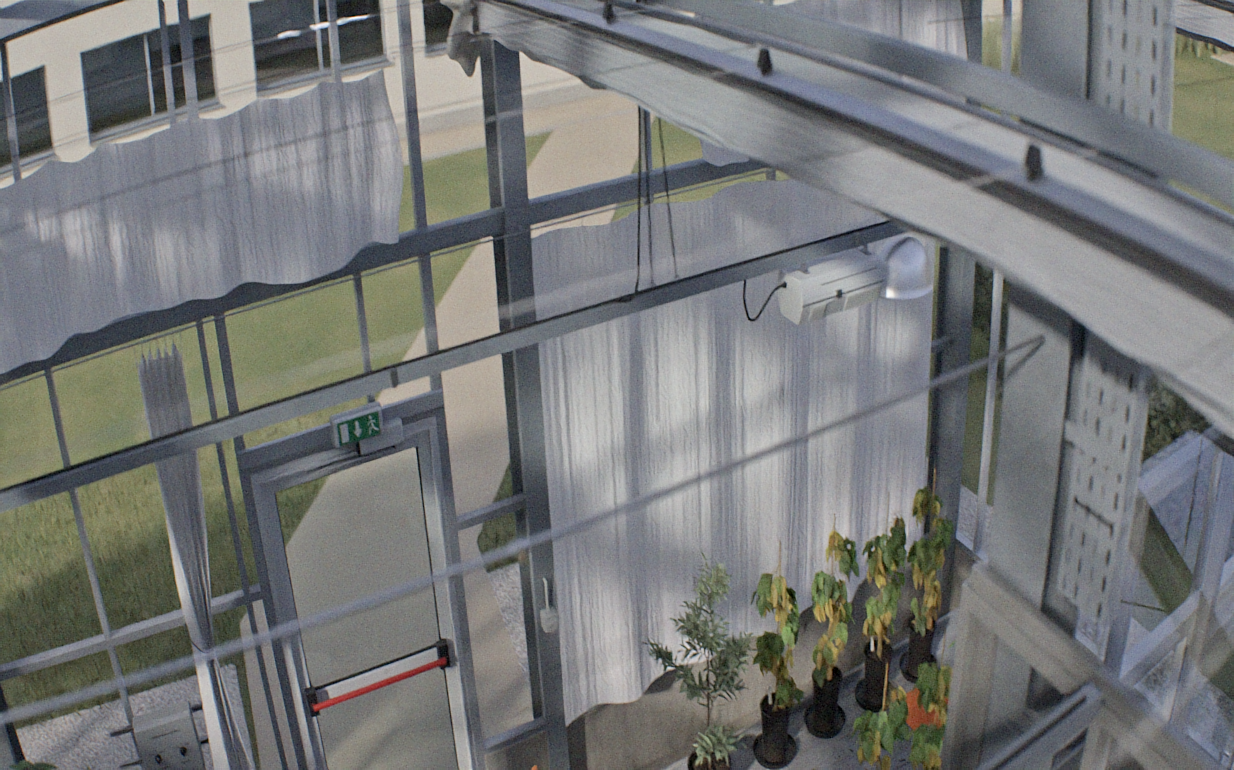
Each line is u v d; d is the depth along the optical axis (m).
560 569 5.164
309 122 4.043
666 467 5.332
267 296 4.234
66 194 3.648
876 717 3.798
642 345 5.078
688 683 4.308
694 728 6.102
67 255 3.723
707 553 5.493
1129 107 1.688
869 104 1.902
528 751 5.570
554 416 4.947
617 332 4.891
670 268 5.010
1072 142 1.811
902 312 5.796
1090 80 1.885
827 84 2.178
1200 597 2.916
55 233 3.658
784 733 4.762
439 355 3.327
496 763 5.492
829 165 2.076
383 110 4.207
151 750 4.411
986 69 1.895
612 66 2.965
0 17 3.259
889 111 1.854
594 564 5.273
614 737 5.827
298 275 4.180
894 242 4.115
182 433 2.994
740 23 2.648
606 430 5.026
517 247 4.666
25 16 3.304
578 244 4.747
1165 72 1.604
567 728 5.651
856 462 5.850
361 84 4.126
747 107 2.321
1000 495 2.176
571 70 3.310
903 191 1.877
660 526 5.429
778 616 4.619
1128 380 1.805
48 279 3.688
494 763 5.486
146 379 3.955
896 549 4.726
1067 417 2.112
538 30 3.438
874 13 5.190
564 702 5.389
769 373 5.418
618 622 5.361
